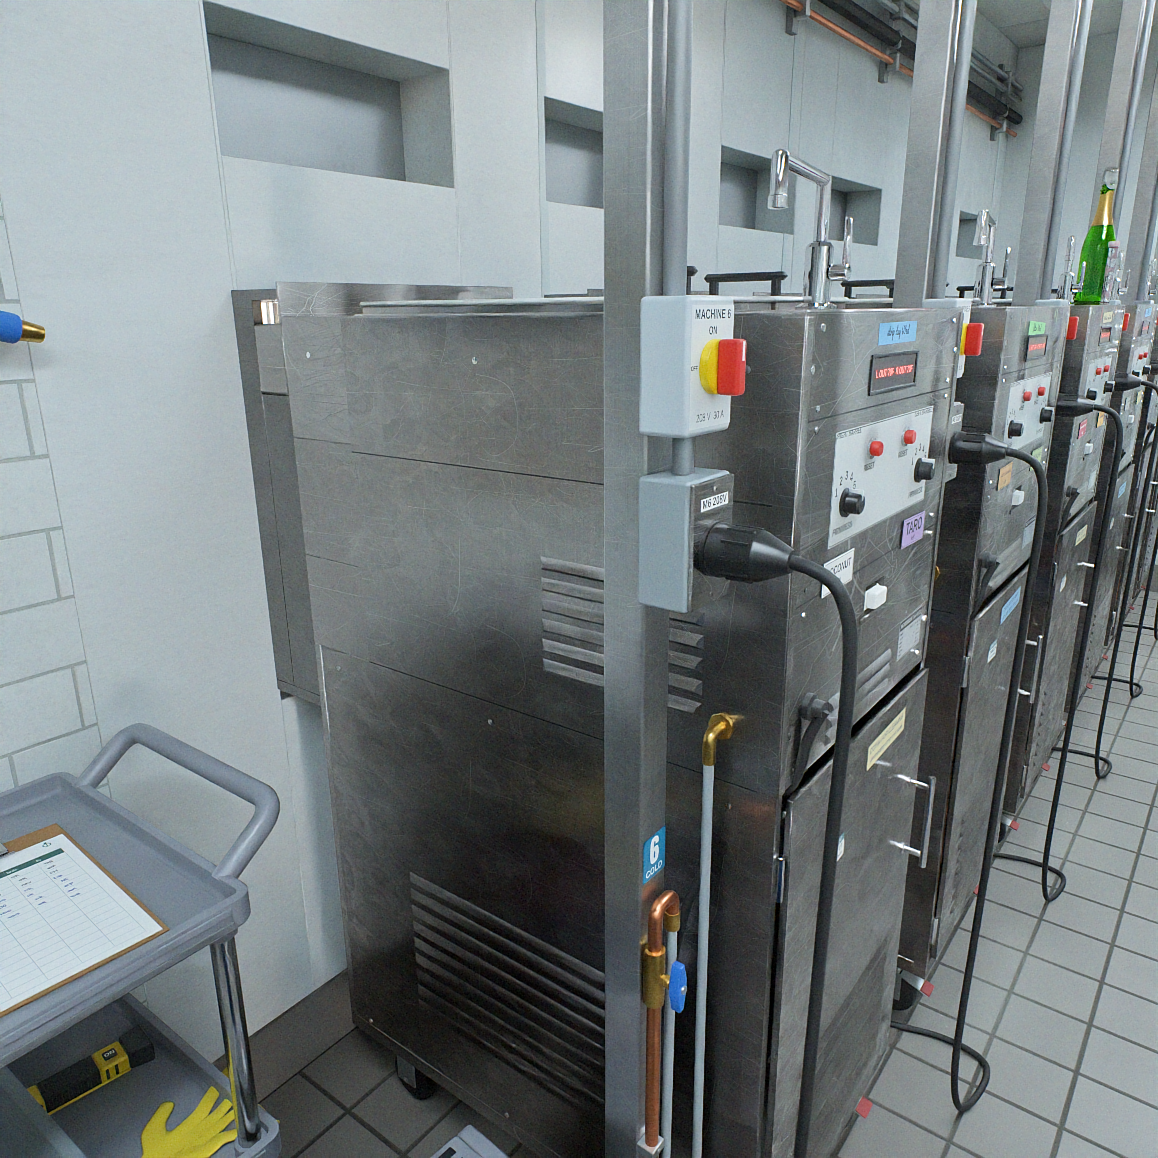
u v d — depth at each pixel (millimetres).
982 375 1487
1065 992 1988
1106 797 2770
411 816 1444
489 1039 1457
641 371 792
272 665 1592
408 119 1776
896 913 1489
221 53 1479
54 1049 1237
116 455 1315
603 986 1258
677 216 771
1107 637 3578
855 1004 1363
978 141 4291
